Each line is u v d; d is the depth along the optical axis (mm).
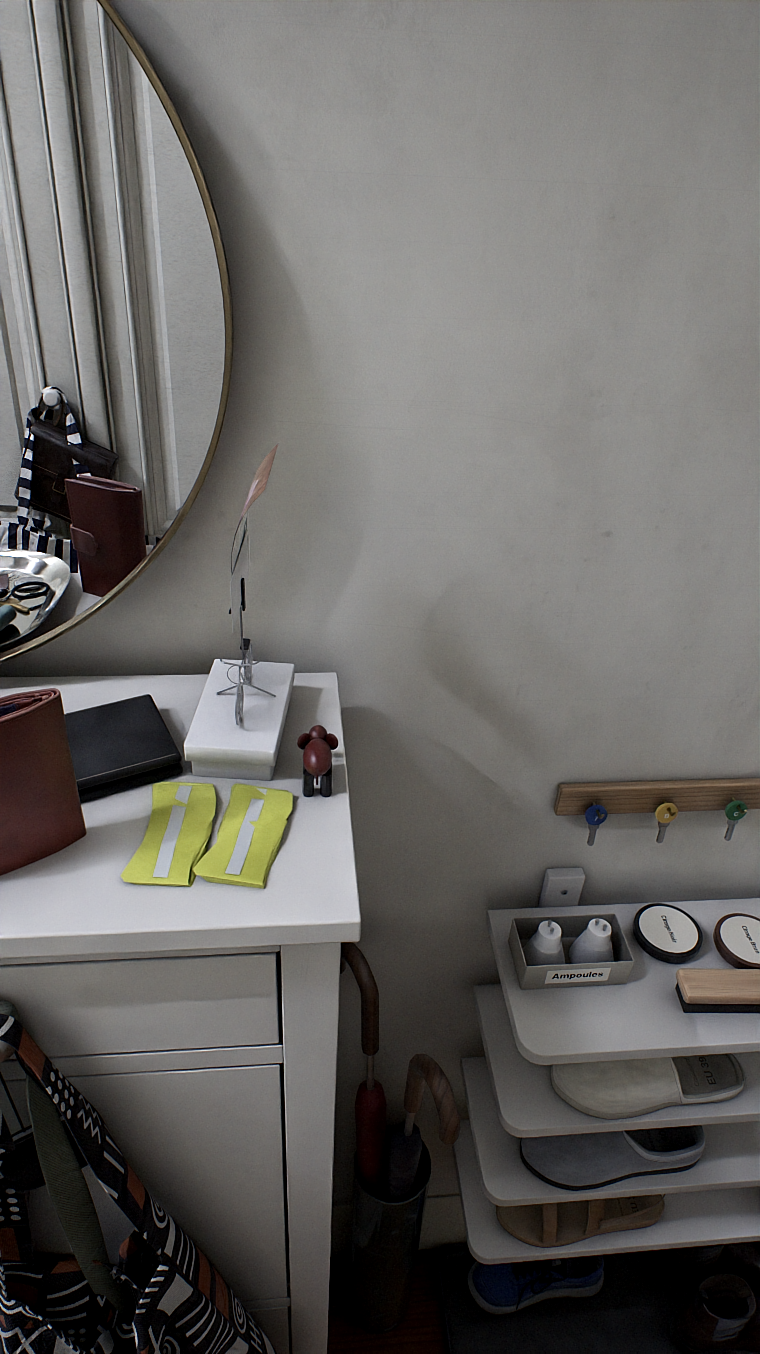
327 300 642
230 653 811
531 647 840
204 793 660
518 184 610
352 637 814
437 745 900
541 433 717
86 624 779
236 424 689
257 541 748
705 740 932
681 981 926
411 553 769
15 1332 704
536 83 577
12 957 563
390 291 643
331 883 600
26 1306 698
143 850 609
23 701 548
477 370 682
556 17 557
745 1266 1499
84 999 616
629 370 693
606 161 607
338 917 576
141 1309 741
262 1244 864
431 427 705
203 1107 711
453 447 716
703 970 936
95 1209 735
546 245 635
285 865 611
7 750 542
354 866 614
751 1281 1510
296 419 691
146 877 591
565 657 851
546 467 734
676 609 830
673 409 715
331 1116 734
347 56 559
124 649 798
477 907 1054
